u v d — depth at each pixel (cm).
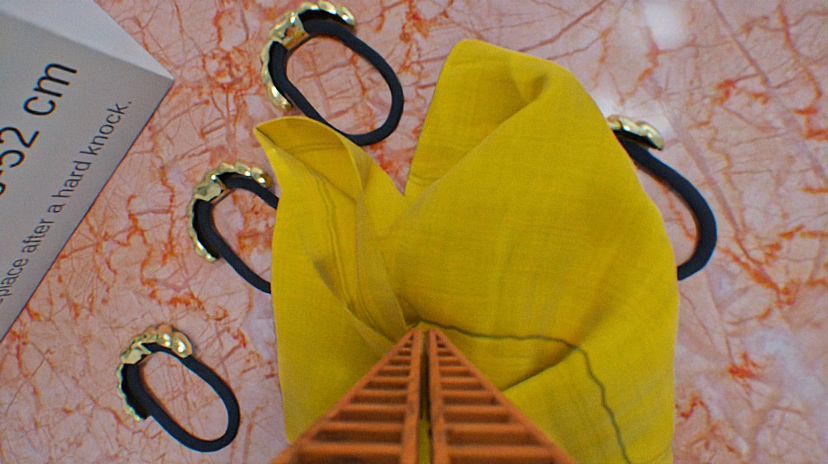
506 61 15.6
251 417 20.7
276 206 19.2
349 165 18.9
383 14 18.6
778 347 15.4
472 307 15.3
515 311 15.7
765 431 15.6
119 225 22.2
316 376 18.0
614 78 16.5
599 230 15.1
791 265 15.3
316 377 18.0
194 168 21.0
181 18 21.0
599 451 15.0
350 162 18.8
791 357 15.4
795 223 15.2
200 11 20.7
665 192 16.2
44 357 23.7
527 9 17.2
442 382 11.0
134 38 21.7
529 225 15.1
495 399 10.0
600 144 14.2
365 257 16.1
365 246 15.9
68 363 23.3
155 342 21.1
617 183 14.4
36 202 19.7
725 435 15.9
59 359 23.4
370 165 17.6
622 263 15.0
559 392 13.8
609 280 15.4
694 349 16.1
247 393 20.7
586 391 13.8
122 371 21.7
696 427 16.1
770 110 15.3
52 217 21.0
